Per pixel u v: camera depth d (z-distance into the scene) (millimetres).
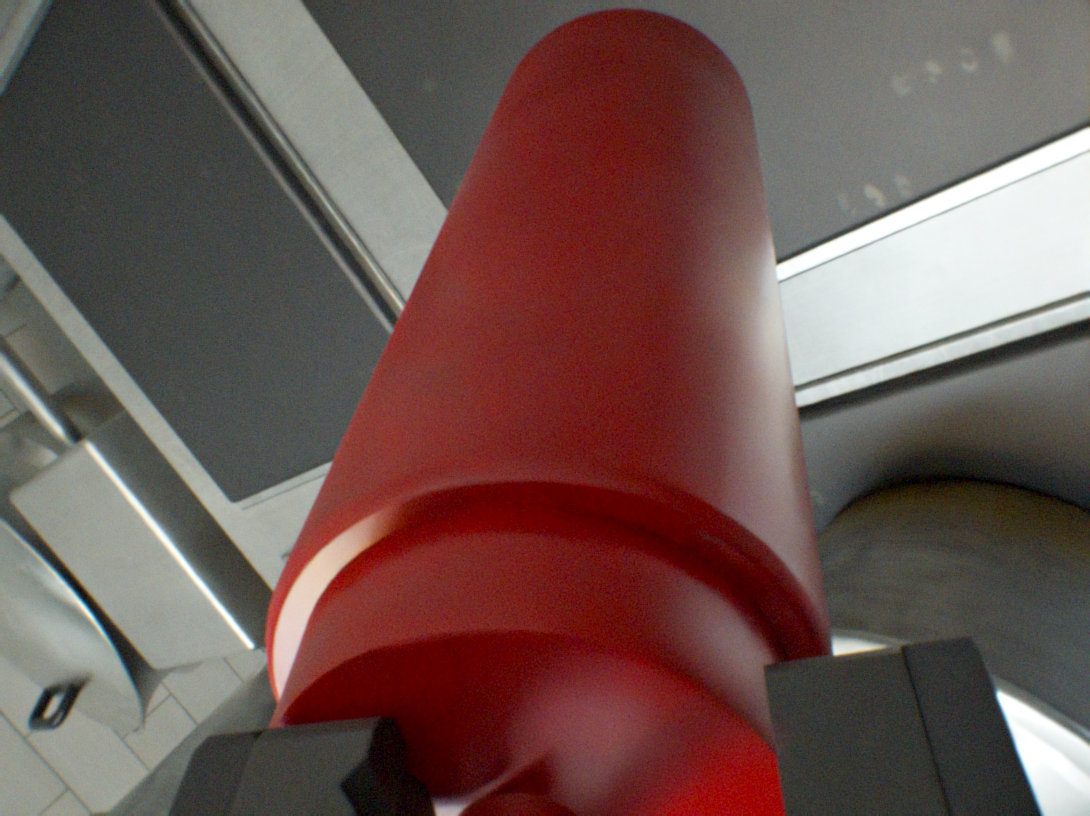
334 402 658
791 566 99
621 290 122
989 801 66
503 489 95
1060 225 368
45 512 1021
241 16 533
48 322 1717
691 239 139
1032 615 372
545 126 171
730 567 97
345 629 91
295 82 538
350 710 90
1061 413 393
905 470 447
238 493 798
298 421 693
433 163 499
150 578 965
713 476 99
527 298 120
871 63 361
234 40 546
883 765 70
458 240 146
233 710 633
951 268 399
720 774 90
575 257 128
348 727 84
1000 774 67
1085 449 396
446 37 454
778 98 386
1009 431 410
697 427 105
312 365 648
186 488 922
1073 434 395
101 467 889
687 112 179
